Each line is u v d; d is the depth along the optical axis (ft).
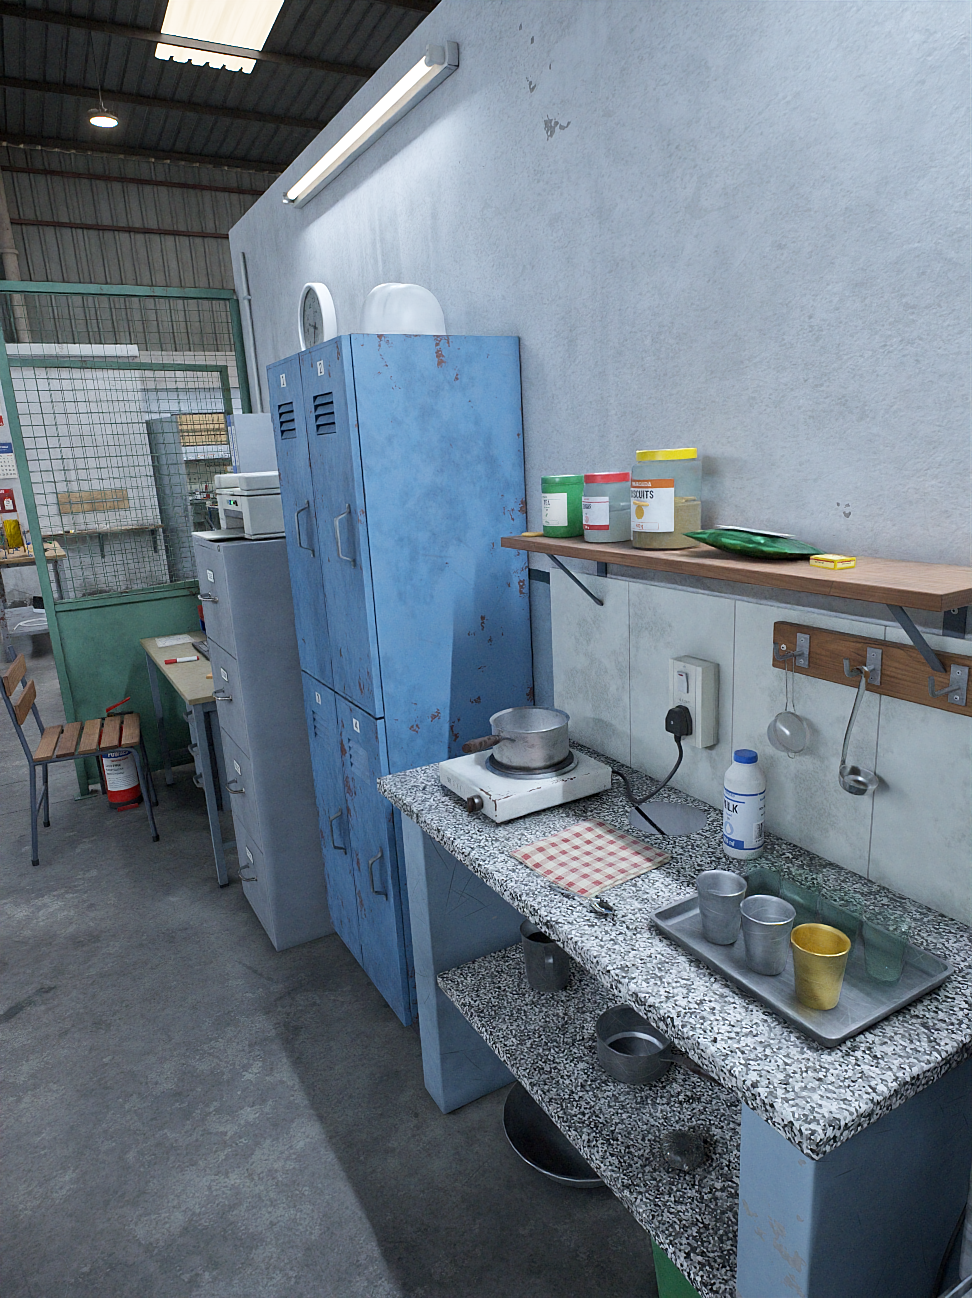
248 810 8.831
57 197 36.215
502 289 6.484
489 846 4.976
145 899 10.003
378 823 6.813
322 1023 7.644
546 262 5.935
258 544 7.848
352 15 28.473
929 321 3.625
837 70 3.794
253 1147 6.308
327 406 6.253
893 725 4.097
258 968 8.523
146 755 12.522
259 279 11.829
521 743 5.411
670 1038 3.435
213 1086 6.947
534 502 6.610
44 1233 5.692
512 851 4.862
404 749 6.582
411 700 6.527
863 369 3.937
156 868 10.756
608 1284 5.138
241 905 9.748
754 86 4.190
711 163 4.508
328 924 9.028
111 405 31.692
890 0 3.535
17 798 13.323
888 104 3.618
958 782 3.850
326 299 9.551
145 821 12.196
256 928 9.253
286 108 34.415
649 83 4.796
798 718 4.415
